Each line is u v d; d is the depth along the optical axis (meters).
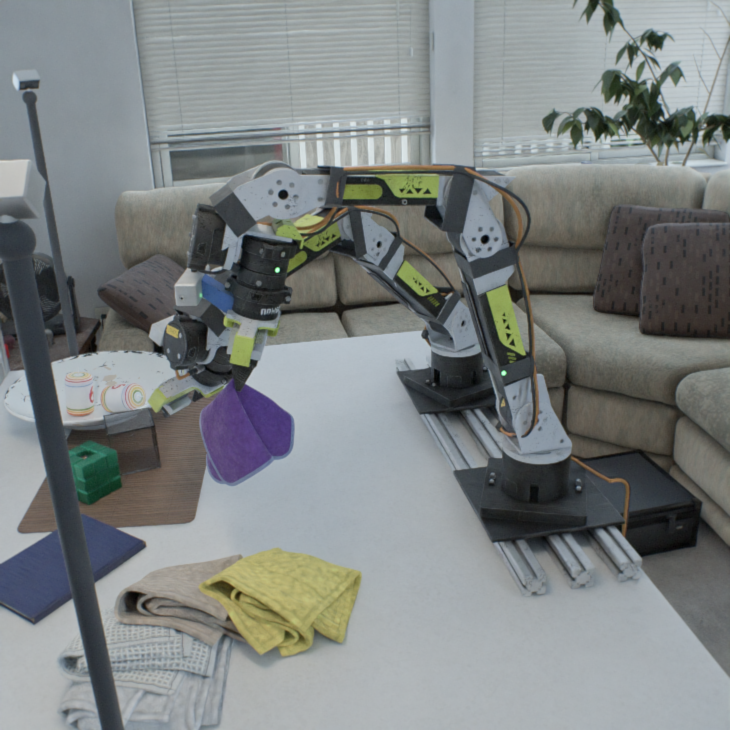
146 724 0.843
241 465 1.040
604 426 2.763
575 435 2.882
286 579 1.001
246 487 1.305
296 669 0.932
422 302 1.377
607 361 2.696
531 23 3.363
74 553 0.609
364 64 3.316
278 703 0.885
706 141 3.400
